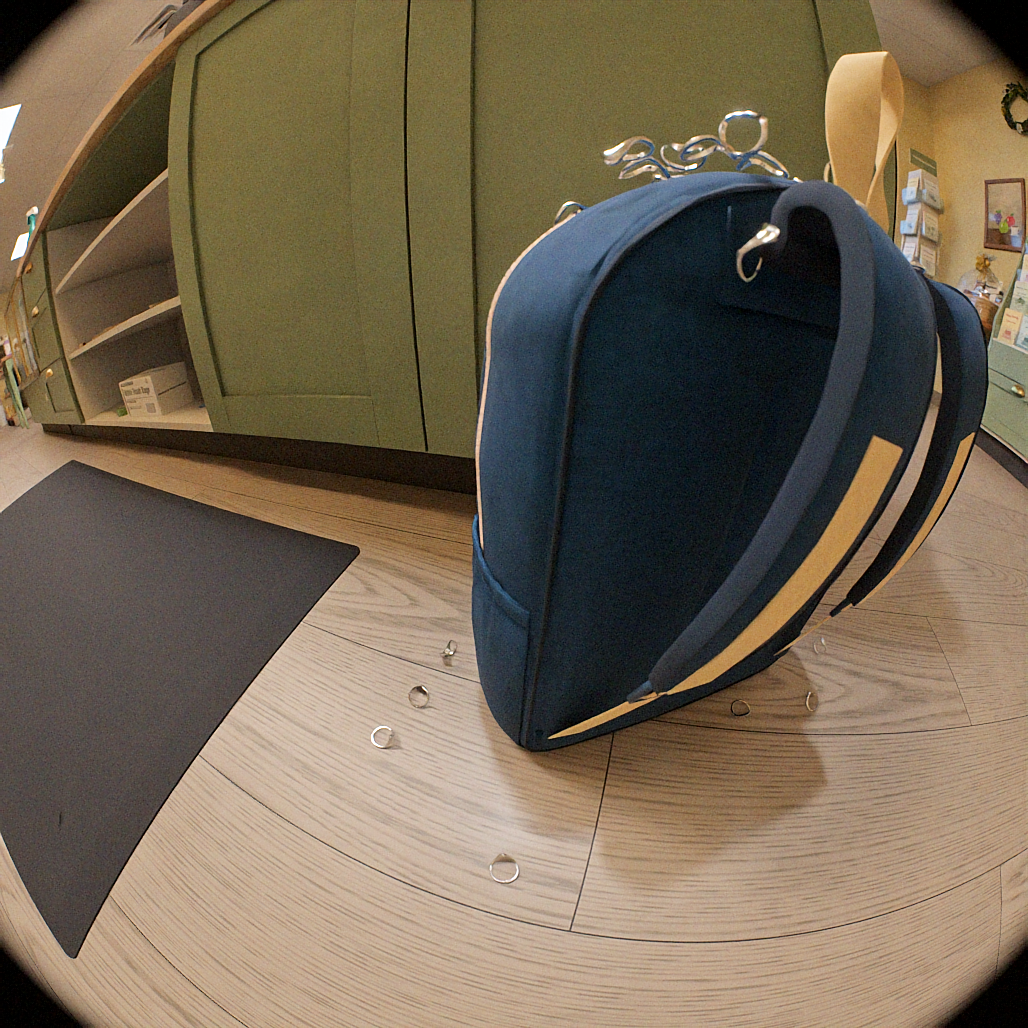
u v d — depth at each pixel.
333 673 0.321
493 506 0.165
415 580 0.429
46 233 0.424
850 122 0.058
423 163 0.279
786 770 0.227
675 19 0.135
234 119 0.259
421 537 0.494
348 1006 0.091
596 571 0.149
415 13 0.165
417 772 0.251
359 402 0.461
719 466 0.134
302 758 0.248
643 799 0.229
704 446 0.127
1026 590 0.307
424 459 0.567
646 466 0.125
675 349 0.103
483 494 0.177
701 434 0.124
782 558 0.085
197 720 0.250
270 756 0.244
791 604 0.103
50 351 0.704
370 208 0.317
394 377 0.427
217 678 0.288
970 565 0.392
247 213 0.346
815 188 0.058
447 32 0.182
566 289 0.099
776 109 0.166
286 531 0.493
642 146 0.232
